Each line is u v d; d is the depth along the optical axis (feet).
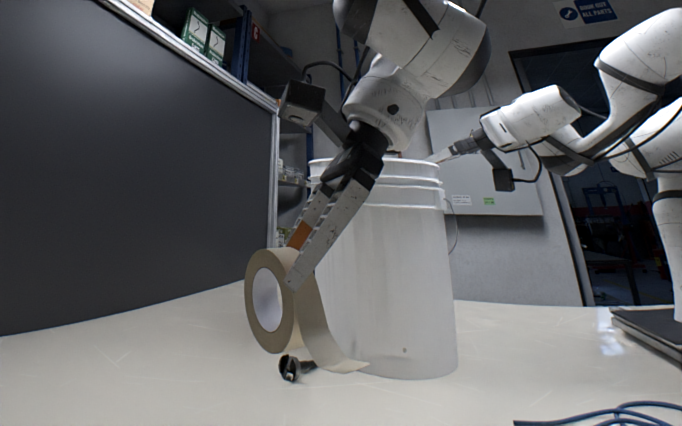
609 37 5.590
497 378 1.440
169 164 2.877
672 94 24.304
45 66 2.044
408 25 1.112
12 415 0.909
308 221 1.196
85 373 1.295
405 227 1.865
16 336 1.498
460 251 5.191
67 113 2.115
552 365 1.512
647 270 16.686
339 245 1.959
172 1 5.091
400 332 1.599
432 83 1.140
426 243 1.838
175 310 2.312
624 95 1.761
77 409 1.032
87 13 2.419
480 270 4.922
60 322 1.739
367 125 1.220
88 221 2.072
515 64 6.519
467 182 5.308
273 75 7.527
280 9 9.823
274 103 6.007
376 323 1.651
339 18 1.270
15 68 1.871
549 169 2.120
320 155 7.227
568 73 21.939
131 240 2.338
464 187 5.293
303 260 0.878
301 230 1.174
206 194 3.257
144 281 2.350
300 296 0.866
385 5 1.147
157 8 5.325
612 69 1.809
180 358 1.582
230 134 3.901
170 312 2.257
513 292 4.562
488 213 4.944
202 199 3.184
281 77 7.596
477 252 5.068
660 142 1.807
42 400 1.038
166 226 2.682
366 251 1.850
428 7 1.113
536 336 1.977
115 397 1.157
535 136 2.075
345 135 1.230
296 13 9.637
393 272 1.752
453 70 1.057
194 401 1.210
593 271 17.473
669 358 1.318
